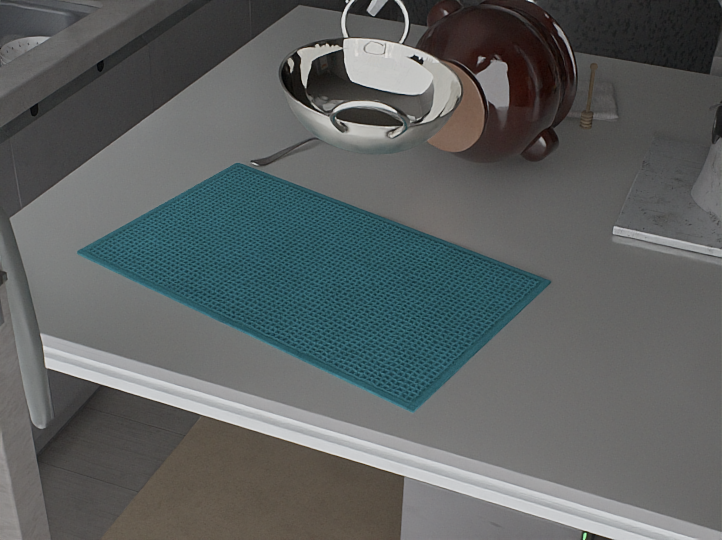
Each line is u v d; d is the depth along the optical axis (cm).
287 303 138.4
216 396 126.4
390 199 161.4
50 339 132.5
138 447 242.4
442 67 113.2
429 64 114.5
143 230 152.0
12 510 96.9
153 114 183.1
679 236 152.3
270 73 198.2
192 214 155.9
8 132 195.5
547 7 292.8
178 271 143.8
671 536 112.4
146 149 172.6
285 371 127.6
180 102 187.2
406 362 129.0
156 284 141.2
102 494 230.3
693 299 141.8
